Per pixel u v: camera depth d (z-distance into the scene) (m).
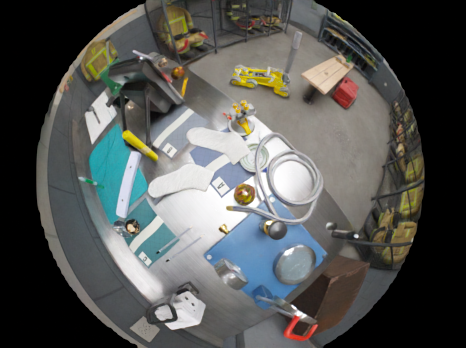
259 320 0.393
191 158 0.532
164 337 0.214
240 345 0.354
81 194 0.433
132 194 0.504
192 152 0.534
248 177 0.514
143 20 0.823
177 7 0.875
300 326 0.603
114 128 0.570
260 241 0.424
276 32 2.109
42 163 0.156
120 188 0.509
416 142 0.697
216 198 0.502
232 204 0.498
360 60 1.640
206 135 0.539
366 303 0.459
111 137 0.560
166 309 0.250
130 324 0.171
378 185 1.387
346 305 0.514
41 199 0.111
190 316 0.242
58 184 0.278
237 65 1.624
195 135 0.539
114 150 0.545
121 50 1.097
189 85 0.607
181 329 0.318
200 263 0.456
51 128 0.247
